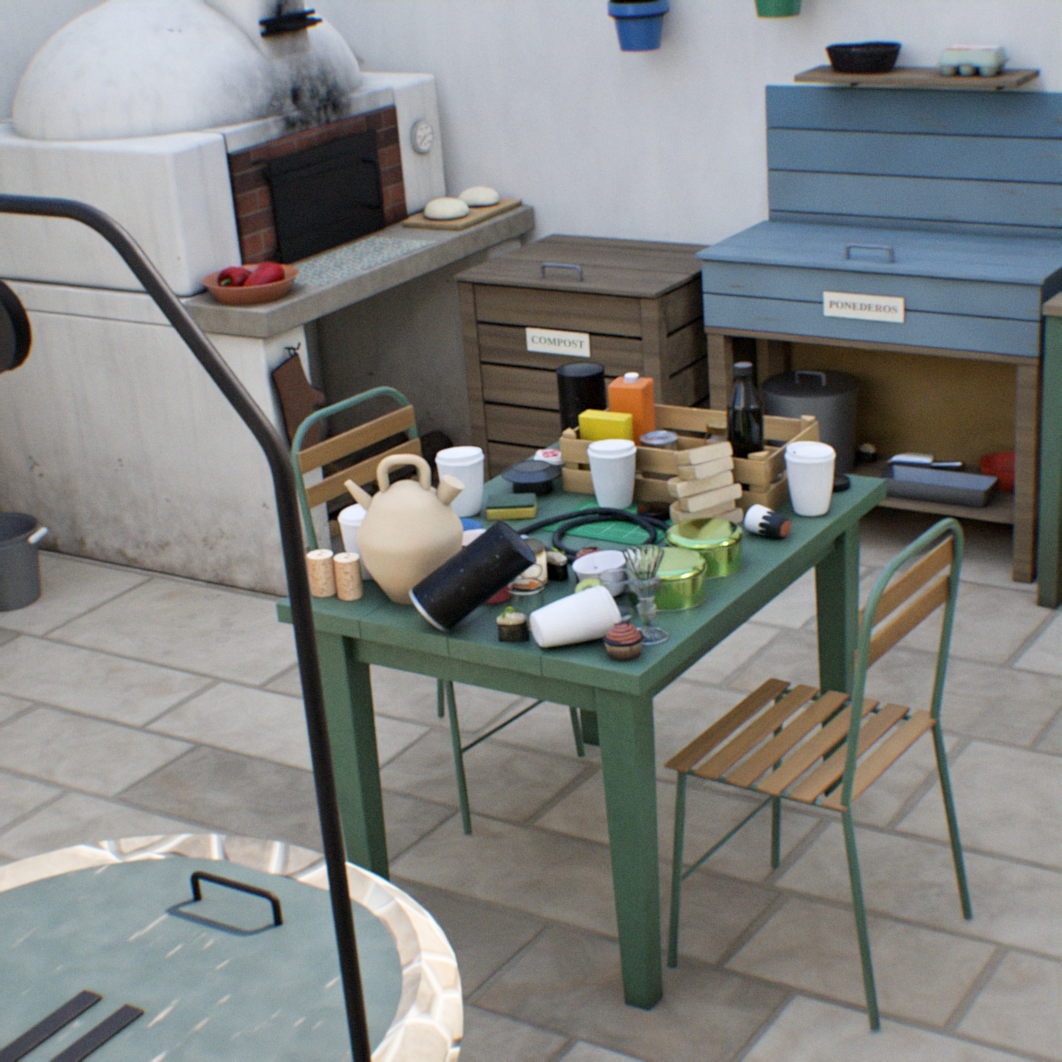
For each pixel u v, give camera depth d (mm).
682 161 5741
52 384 5614
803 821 4147
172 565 5642
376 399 6406
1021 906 3796
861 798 4220
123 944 2641
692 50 5589
